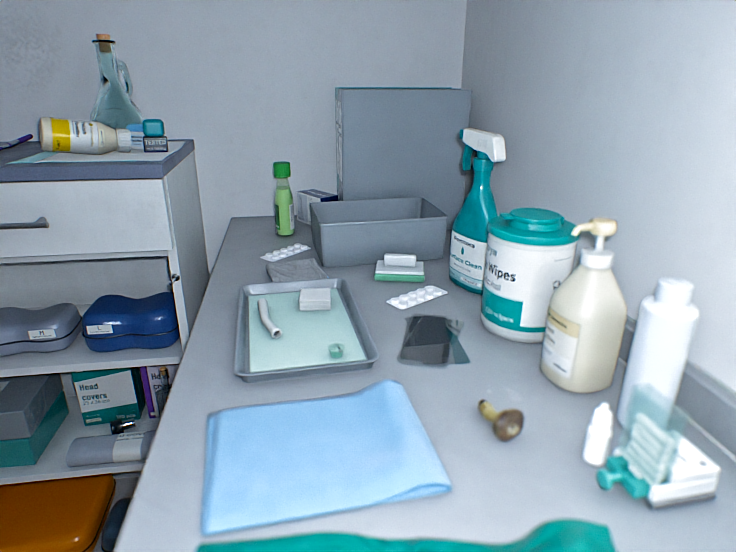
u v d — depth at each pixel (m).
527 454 0.509
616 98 0.686
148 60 1.157
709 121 0.538
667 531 0.425
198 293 1.197
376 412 0.555
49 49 1.118
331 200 1.223
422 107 1.107
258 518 0.431
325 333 0.732
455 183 1.185
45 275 1.291
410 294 0.856
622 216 0.687
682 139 0.576
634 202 0.662
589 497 0.458
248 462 0.489
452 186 1.186
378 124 1.104
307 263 0.975
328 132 1.278
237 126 1.239
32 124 1.168
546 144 0.878
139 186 0.923
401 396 0.574
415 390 0.610
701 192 0.553
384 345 0.709
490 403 0.561
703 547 0.411
